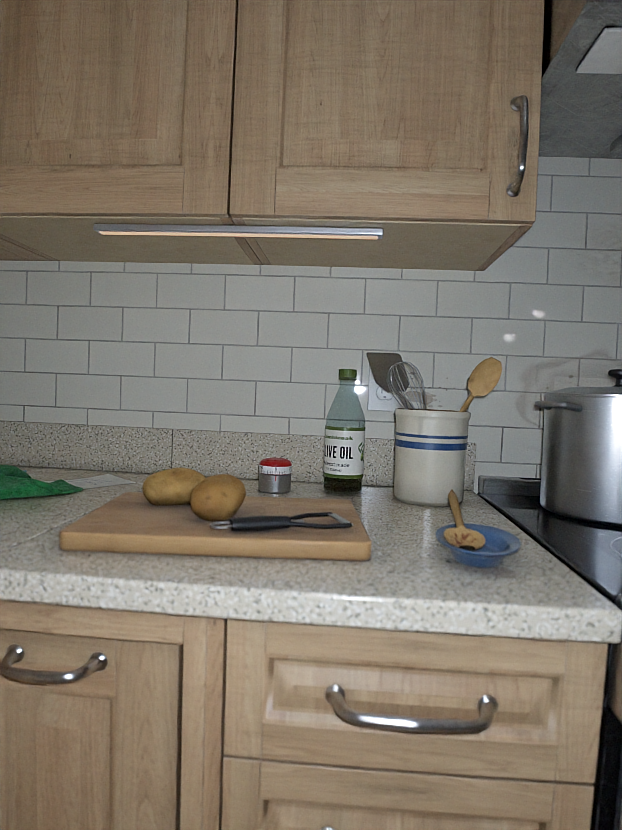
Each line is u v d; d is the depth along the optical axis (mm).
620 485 803
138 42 816
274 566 582
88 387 1175
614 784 523
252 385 1150
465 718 533
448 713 532
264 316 1142
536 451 1114
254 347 1146
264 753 542
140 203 825
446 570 592
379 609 505
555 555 676
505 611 496
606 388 837
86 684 574
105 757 584
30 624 555
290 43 807
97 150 831
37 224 898
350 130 800
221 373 1153
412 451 945
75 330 1172
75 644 573
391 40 790
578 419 842
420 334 1121
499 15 776
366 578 556
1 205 841
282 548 608
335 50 796
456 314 1114
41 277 1173
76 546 600
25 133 835
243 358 1149
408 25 787
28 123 834
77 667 574
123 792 576
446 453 931
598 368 1098
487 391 939
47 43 826
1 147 844
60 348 1176
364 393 1134
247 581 533
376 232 849
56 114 830
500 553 581
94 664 558
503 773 526
